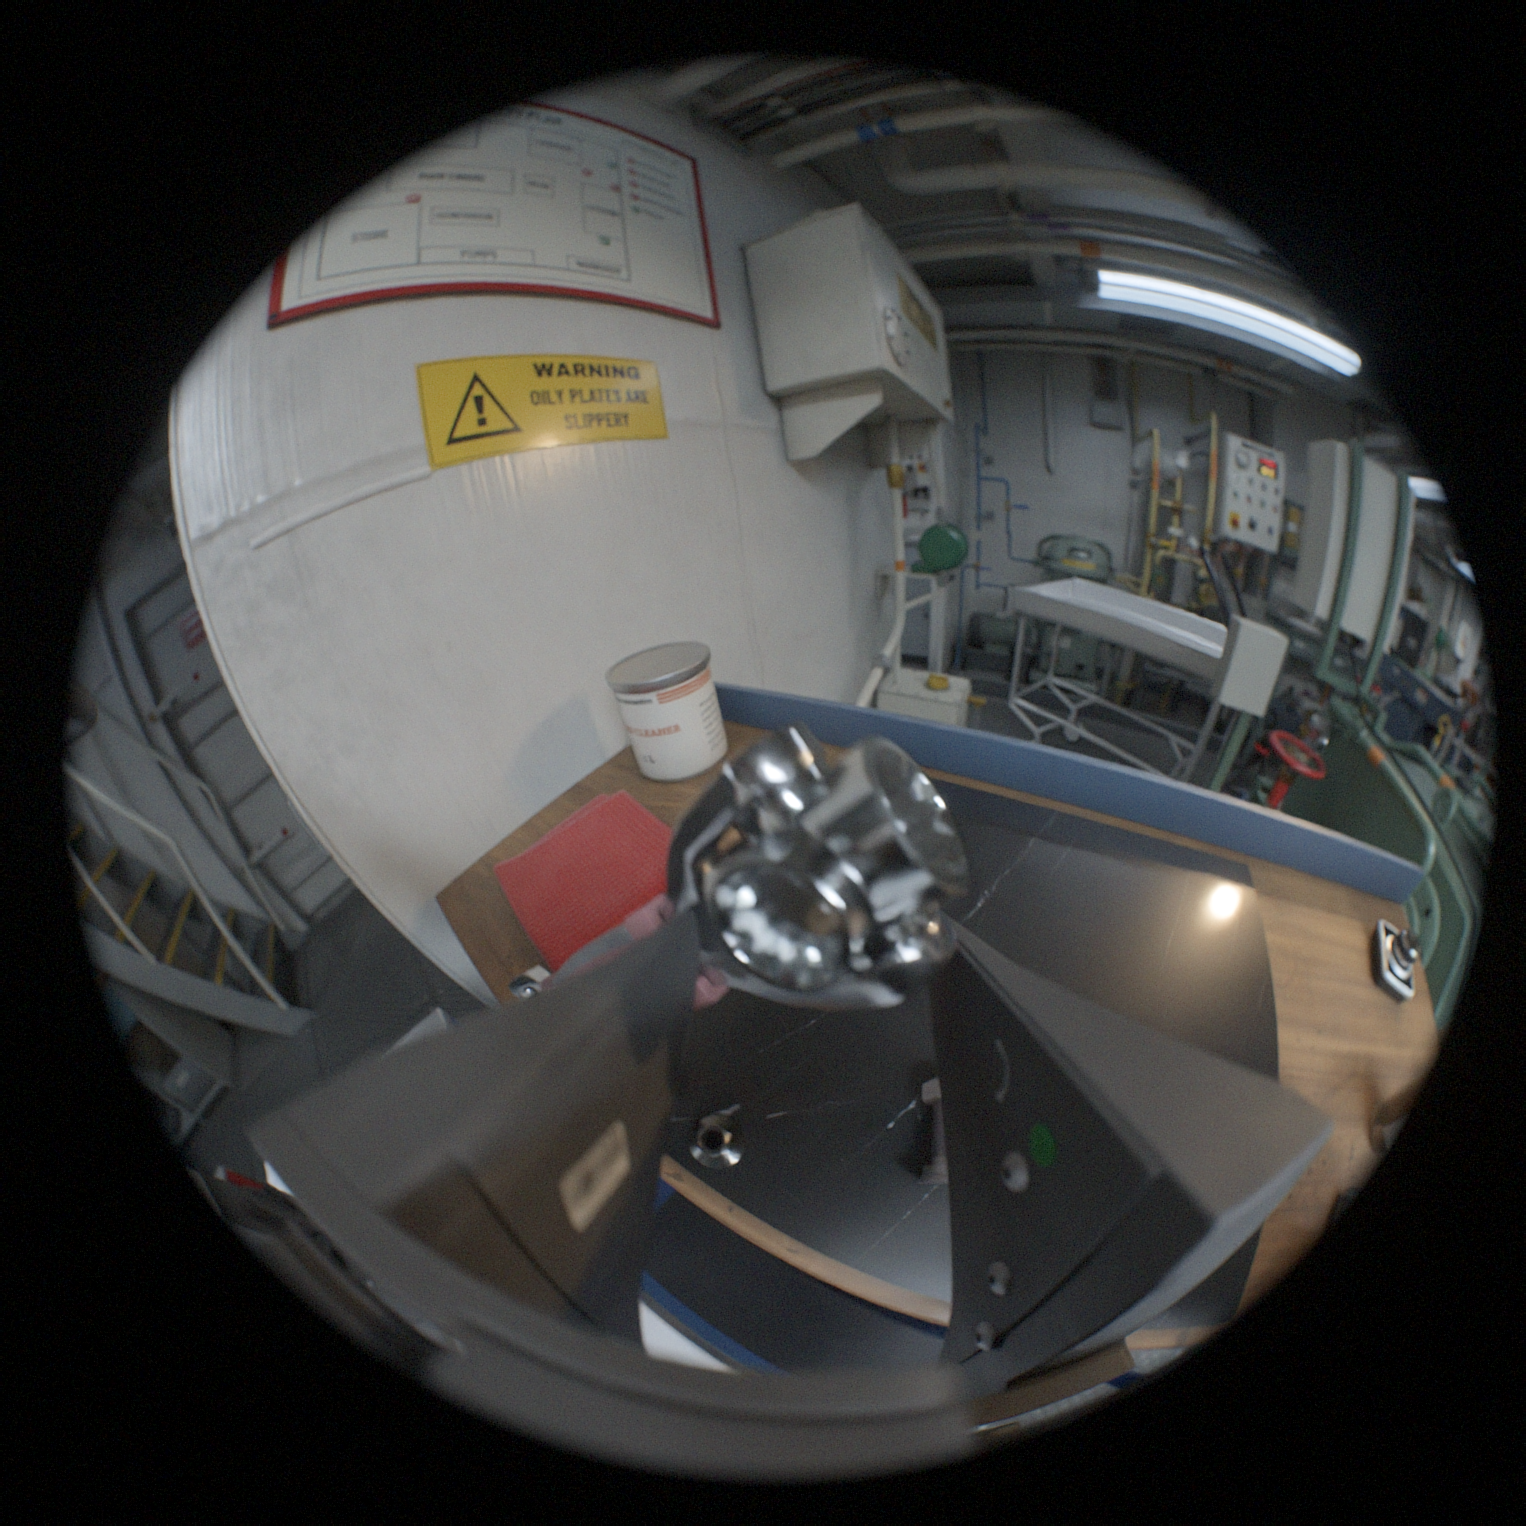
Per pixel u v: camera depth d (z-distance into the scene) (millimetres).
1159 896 225
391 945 1168
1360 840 298
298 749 207
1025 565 2233
